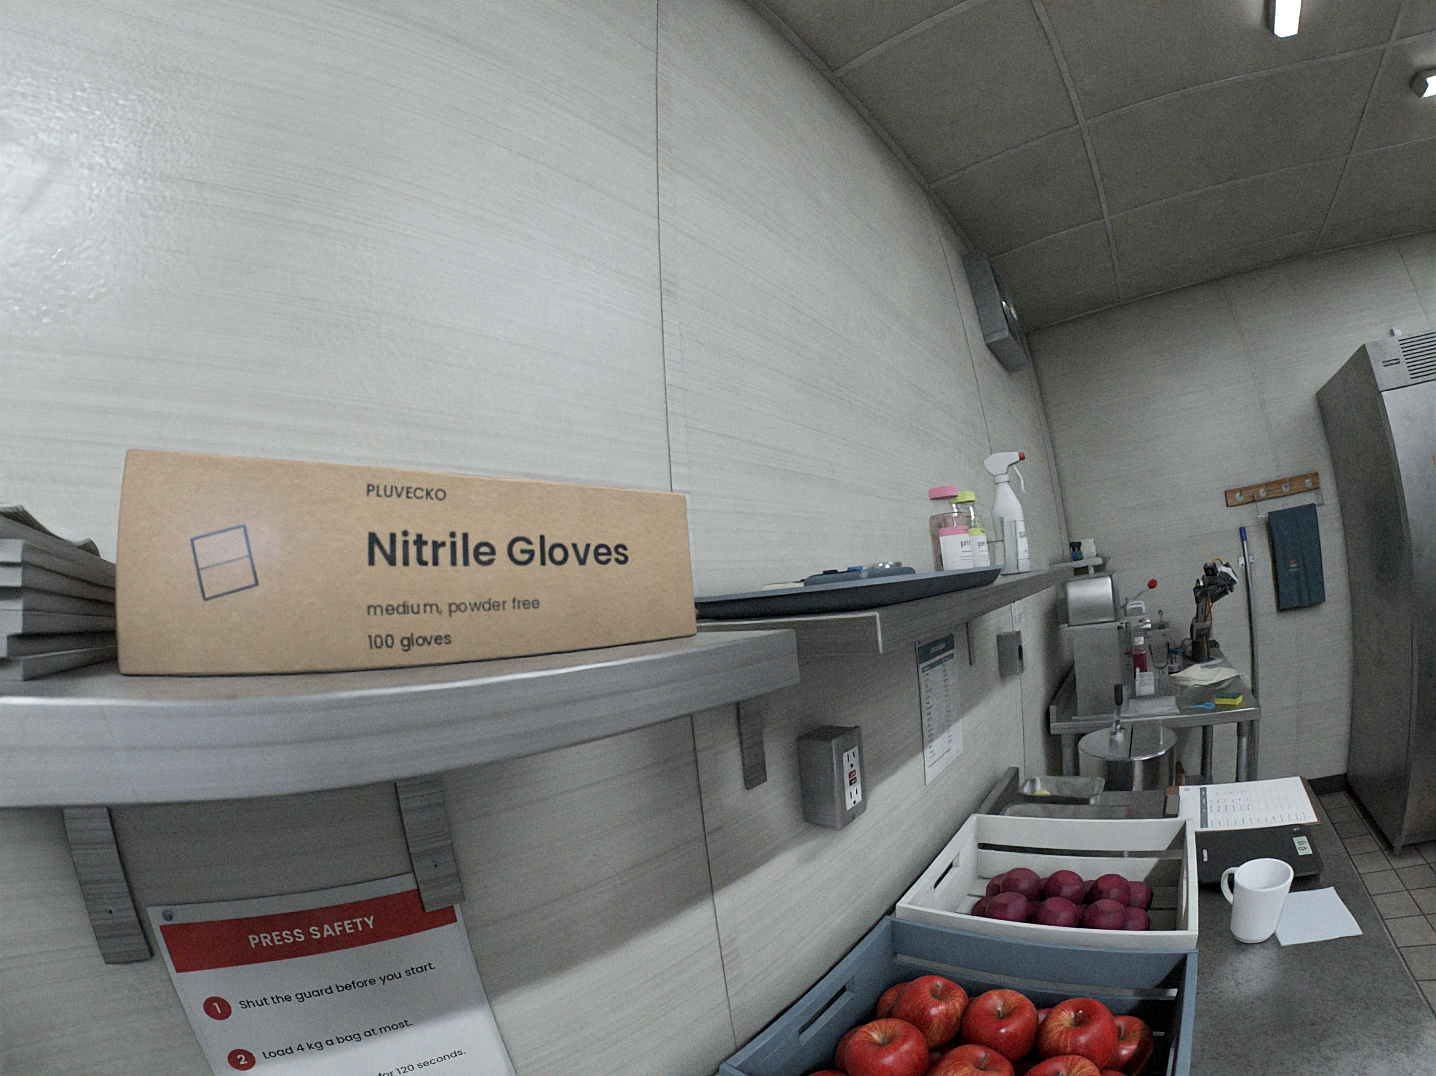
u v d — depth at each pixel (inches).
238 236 8.56
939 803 32.77
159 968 4.14
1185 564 83.66
